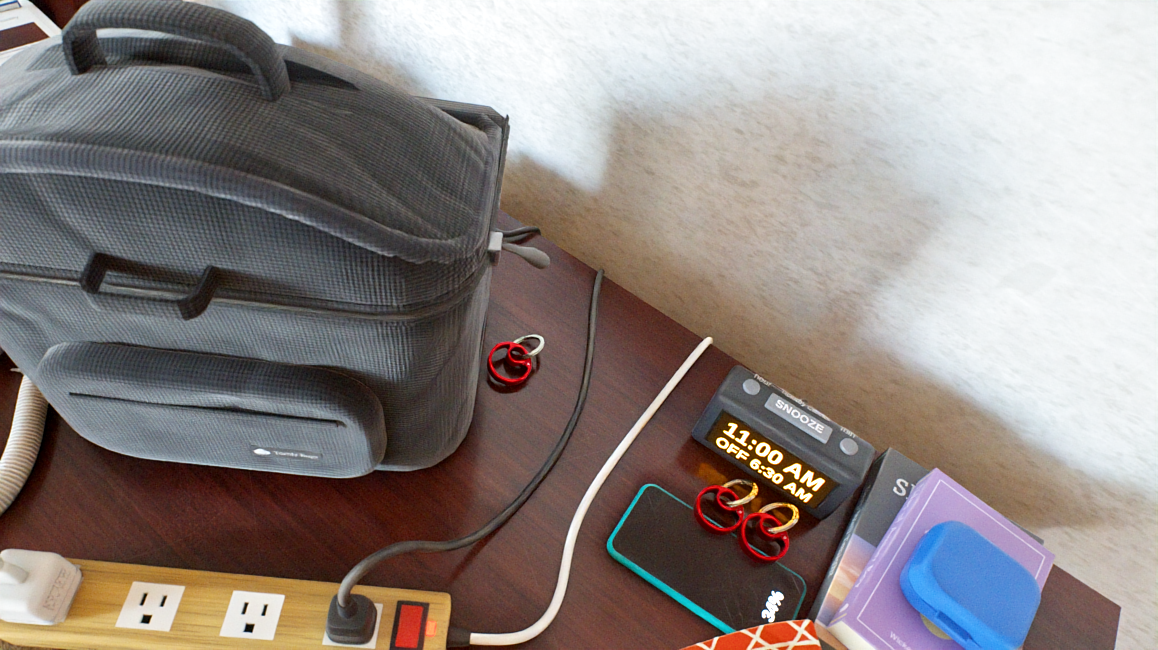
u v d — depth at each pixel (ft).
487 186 1.363
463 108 1.646
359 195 1.105
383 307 1.199
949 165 1.719
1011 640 1.424
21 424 1.625
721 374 2.125
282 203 1.017
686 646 1.596
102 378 1.310
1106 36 1.375
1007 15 1.456
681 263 2.510
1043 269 1.728
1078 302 1.723
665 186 2.337
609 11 2.056
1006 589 1.493
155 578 1.416
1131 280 1.616
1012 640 1.424
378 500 1.712
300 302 1.190
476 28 2.428
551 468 1.829
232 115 1.074
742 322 2.500
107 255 1.113
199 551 1.569
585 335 2.144
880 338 2.167
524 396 1.970
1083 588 1.836
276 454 1.539
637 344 2.152
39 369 1.327
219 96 1.102
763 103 1.932
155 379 1.313
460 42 2.519
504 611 1.587
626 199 2.486
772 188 2.082
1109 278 1.644
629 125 2.274
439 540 1.671
